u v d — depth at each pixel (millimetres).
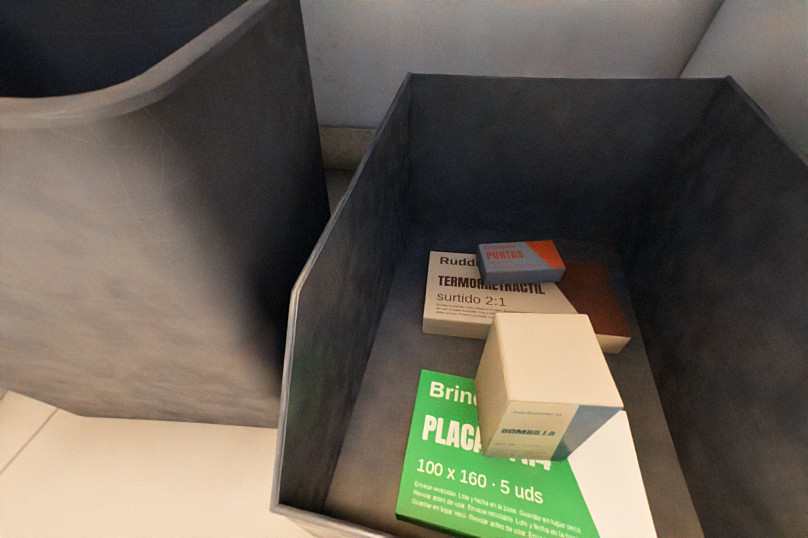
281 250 224
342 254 241
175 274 153
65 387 279
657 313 361
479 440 295
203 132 138
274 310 221
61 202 124
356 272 281
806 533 212
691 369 304
